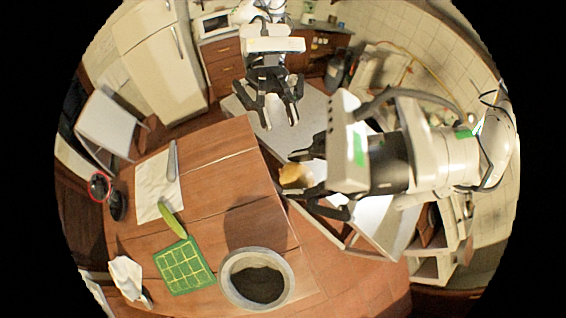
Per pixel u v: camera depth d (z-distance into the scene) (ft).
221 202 1.497
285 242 1.387
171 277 1.044
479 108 1.130
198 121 5.118
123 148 3.080
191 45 3.240
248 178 1.624
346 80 4.685
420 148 0.258
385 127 3.336
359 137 0.360
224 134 1.830
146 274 0.961
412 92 0.233
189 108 4.531
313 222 3.543
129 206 1.291
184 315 0.836
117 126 2.792
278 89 0.815
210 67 3.955
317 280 3.305
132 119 3.667
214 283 1.120
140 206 1.329
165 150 1.684
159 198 1.419
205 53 3.385
